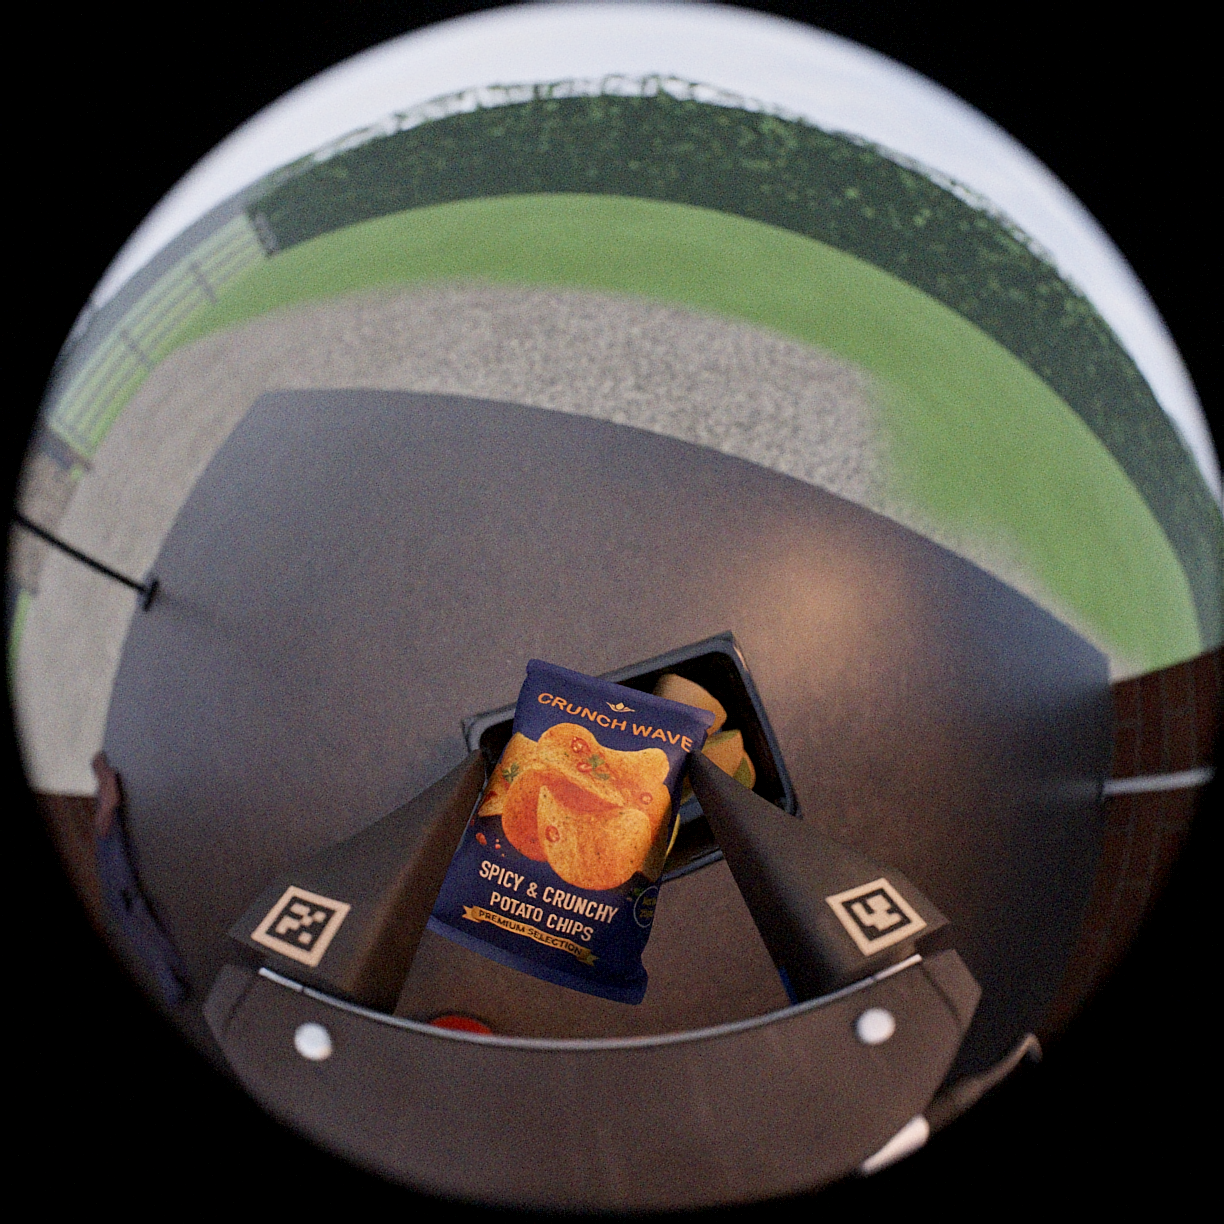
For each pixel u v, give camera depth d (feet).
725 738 0.788
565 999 0.742
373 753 0.959
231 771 0.871
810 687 1.080
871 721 1.048
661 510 1.257
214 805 0.812
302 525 1.203
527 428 1.365
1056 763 0.969
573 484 1.279
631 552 1.201
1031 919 0.708
